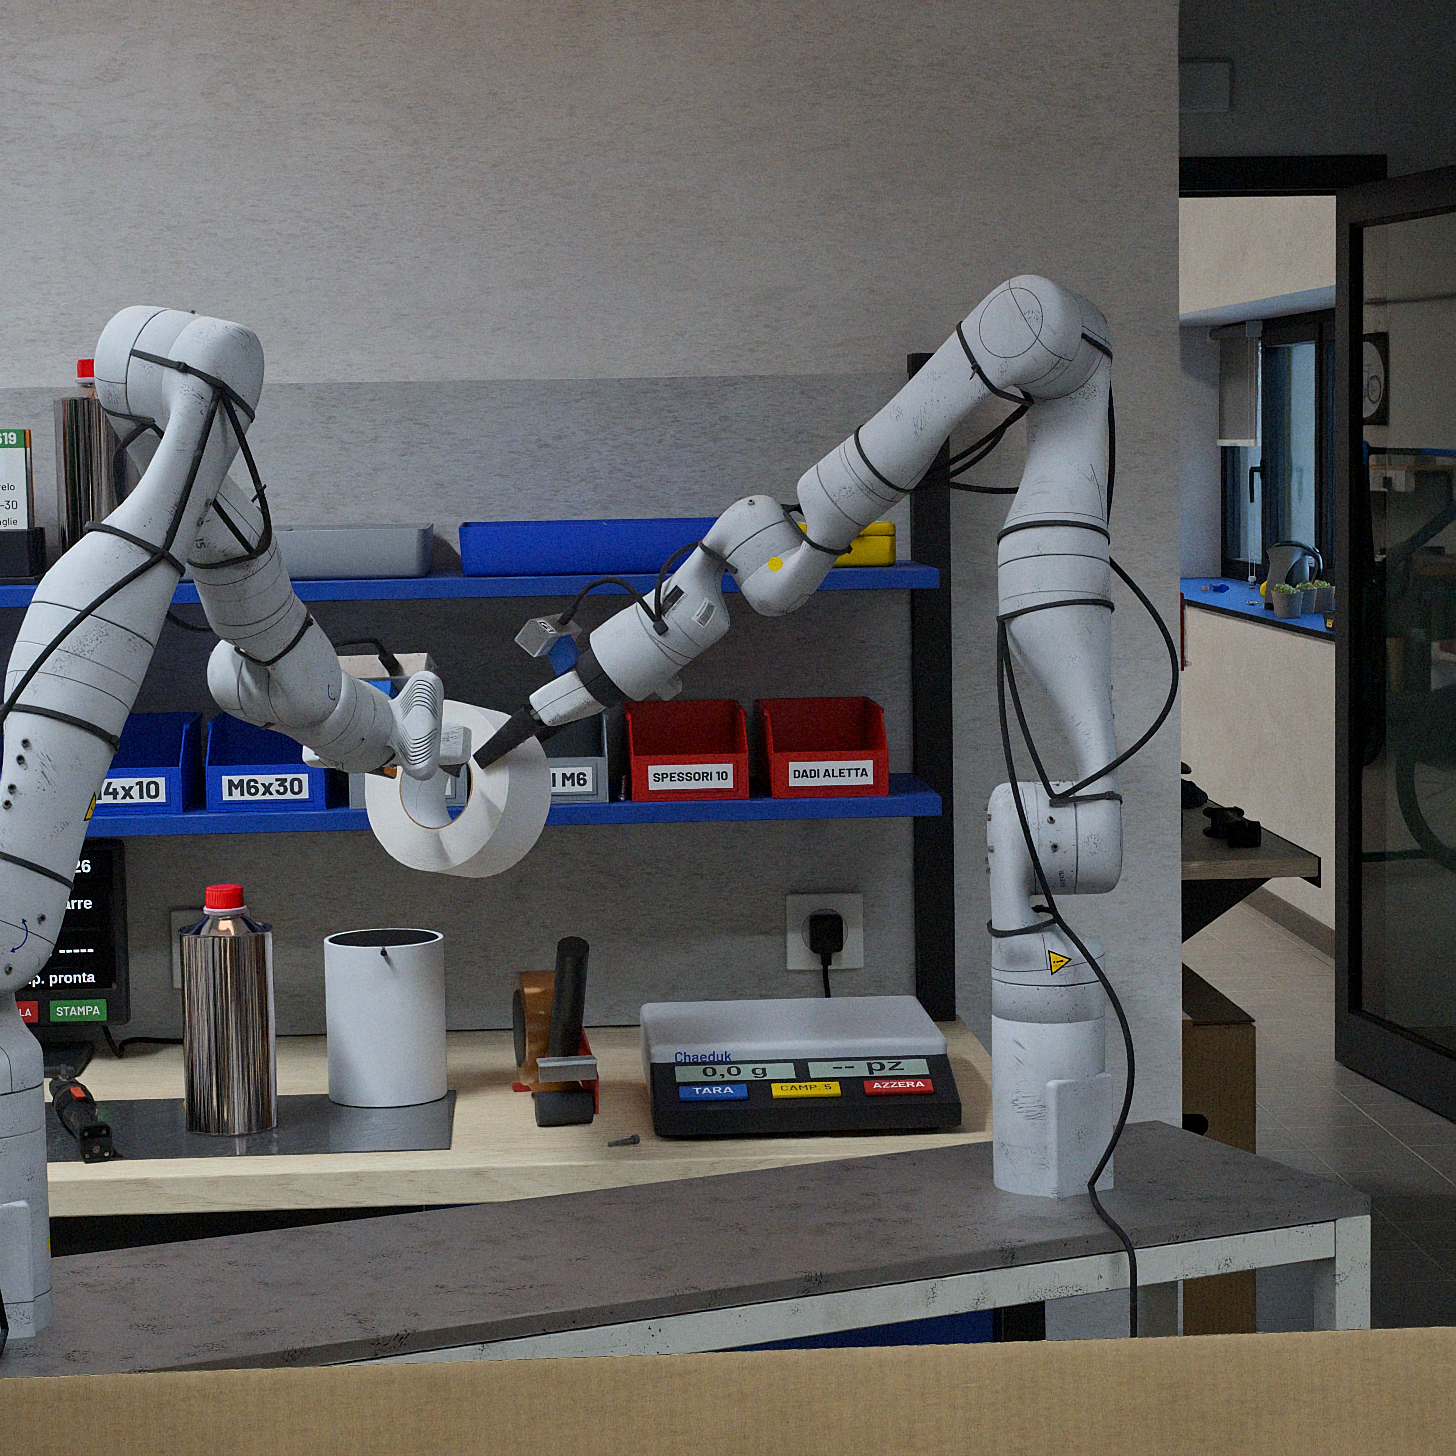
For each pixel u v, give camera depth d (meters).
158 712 3.325
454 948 3.369
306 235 3.323
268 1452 1.687
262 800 3.127
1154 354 3.392
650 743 3.346
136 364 2.219
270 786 3.125
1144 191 3.374
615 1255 2.360
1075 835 2.490
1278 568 10.104
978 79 3.352
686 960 3.386
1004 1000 2.523
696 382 3.328
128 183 3.306
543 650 2.766
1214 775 10.573
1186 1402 1.718
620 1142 2.818
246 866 3.346
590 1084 2.923
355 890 3.356
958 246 3.367
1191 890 4.100
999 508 3.397
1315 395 10.795
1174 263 3.384
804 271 3.360
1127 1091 2.449
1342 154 7.360
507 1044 3.303
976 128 3.357
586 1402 1.699
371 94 3.313
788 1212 2.481
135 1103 3.031
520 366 3.350
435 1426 1.694
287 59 3.304
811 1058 2.917
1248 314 11.106
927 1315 2.344
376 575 3.112
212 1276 2.321
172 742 3.314
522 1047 2.983
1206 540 12.408
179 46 3.296
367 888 3.357
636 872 3.373
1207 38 7.314
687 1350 2.263
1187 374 12.340
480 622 3.337
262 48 3.302
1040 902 3.441
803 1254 2.353
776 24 3.333
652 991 3.387
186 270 3.318
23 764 2.149
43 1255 2.191
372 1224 2.466
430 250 3.333
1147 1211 2.464
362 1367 1.694
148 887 3.342
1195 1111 4.174
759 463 3.340
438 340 3.342
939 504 3.333
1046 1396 1.714
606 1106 2.988
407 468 3.317
